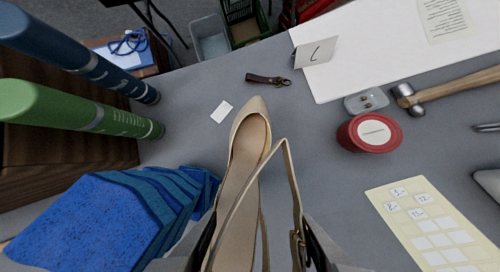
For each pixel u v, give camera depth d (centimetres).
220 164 32.9
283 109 34.0
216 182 29.5
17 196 28.4
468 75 30.0
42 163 22.8
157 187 17.1
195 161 33.7
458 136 29.5
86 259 13.8
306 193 29.6
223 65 38.6
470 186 27.8
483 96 30.5
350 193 28.9
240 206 15.2
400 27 34.7
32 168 22.0
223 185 16.2
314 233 7.5
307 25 37.8
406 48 33.6
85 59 24.9
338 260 6.2
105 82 28.1
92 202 14.7
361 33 35.5
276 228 28.9
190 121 36.1
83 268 13.6
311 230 7.7
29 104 18.6
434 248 26.5
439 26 33.7
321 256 6.6
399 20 35.1
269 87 35.7
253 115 24.8
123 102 37.3
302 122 32.8
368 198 28.4
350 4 37.5
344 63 34.4
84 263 13.7
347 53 34.9
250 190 16.8
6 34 20.7
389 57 33.5
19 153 21.8
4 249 14.7
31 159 22.2
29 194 29.3
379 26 35.3
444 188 28.0
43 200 35.5
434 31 33.6
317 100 33.2
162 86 39.2
